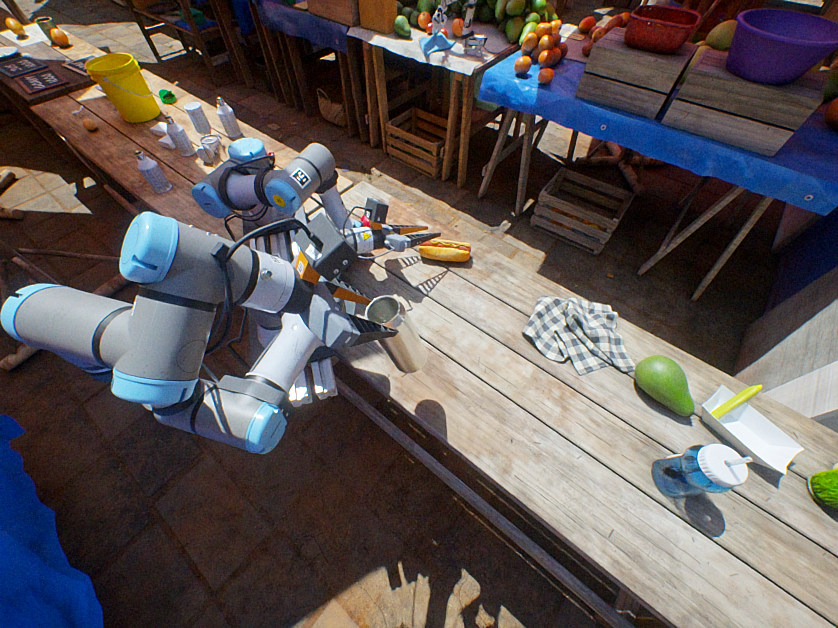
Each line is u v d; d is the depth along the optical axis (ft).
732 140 4.451
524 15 6.680
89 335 0.972
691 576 1.921
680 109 4.557
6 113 9.551
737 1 7.207
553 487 2.170
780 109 4.019
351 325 1.376
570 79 5.570
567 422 2.398
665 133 4.724
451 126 7.032
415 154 8.023
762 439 2.331
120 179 4.107
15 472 3.817
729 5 9.786
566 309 2.853
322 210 3.649
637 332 2.813
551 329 2.820
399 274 3.152
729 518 2.076
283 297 1.227
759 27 4.231
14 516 3.415
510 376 2.591
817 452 2.292
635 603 3.197
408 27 6.375
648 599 1.864
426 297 3.006
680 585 1.898
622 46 4.653
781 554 1.977
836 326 3.946
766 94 4.007
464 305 2.958
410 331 1.838
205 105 5.128
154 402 0.970
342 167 8.432
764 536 2.026
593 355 2.687
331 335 1.295
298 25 7.558
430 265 3.215
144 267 0.916
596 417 2.418
